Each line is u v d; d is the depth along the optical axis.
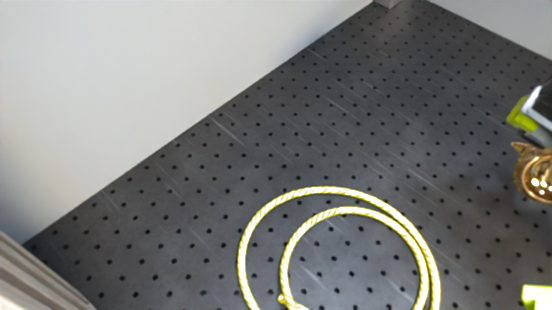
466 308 0.410
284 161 0.516
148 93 0.449
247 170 0.506
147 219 0.462
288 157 0.520
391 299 0.414
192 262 0.433
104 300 0.407
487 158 0.526
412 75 0.620
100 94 0.400
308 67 0.625
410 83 0.609
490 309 0.410
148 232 0.461
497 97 0.595
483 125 0.561
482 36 0.683
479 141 0.544
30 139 0.370
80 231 0.451
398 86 0.604
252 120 0.556
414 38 0.675
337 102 0.581
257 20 0.518
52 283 0.279
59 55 0.343
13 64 0.318
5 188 0.381
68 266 0.427
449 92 0.599
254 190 0.493
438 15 0.717
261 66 0.589
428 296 0.417
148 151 0.509
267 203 0.479
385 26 0.693
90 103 0.397
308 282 0.423
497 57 0.651
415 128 0.555
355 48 0.655
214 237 0.451
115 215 0.464
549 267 0.438
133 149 0.486
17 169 0.378
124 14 0.367
